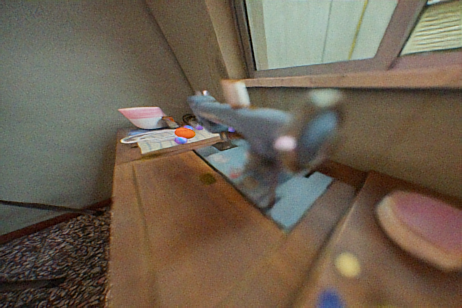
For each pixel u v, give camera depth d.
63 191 0.719
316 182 0.274
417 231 0.134
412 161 0.285
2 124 0.515
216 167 0.314
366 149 0.337
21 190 0.623
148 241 0.164
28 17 0.455
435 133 0.233
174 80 0.808
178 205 0.215
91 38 0.553
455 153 0.232
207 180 0.275
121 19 0.580
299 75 0.422
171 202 0.221
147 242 0.166
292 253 0.156
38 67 0.508
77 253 0.630
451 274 0.129
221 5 0.407
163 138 0.497
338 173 0.312
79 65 0.565
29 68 0.498
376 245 0.152
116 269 0.138
